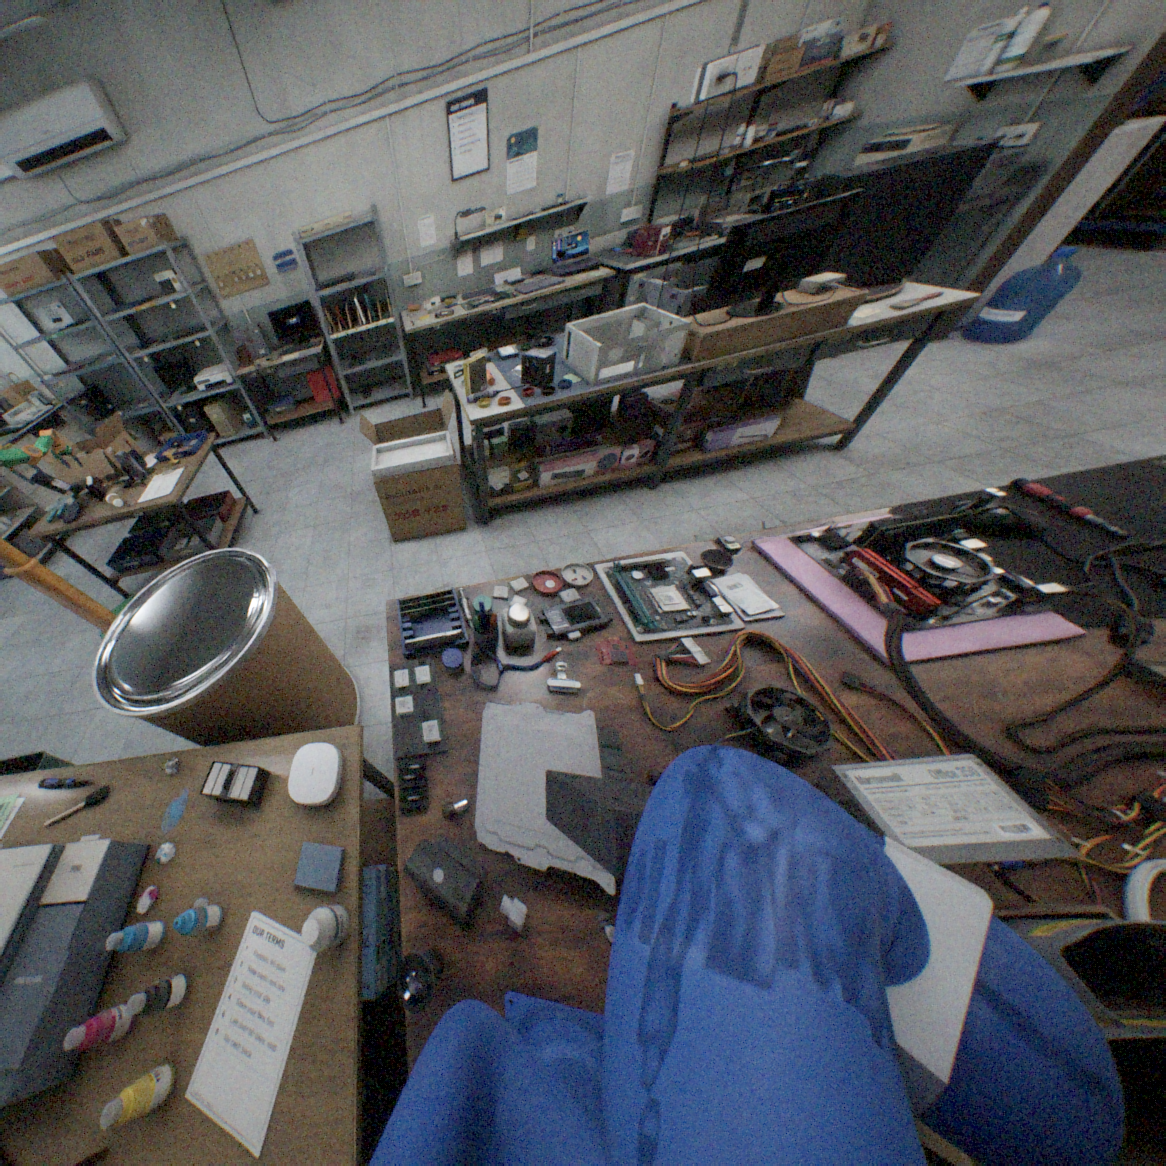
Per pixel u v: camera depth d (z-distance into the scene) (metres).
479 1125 0.226
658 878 0.142
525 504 2.354
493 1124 0.236
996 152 2.001
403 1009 0.912
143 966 0.672
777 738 0.507
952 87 2.221
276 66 2.525
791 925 0.110
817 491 1.906
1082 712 0.495
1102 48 1.764
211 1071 0.566
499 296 3.107
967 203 2.064
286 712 1.174
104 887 0.694
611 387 1.679
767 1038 0.097
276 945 0.648
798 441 1.998
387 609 0.892
